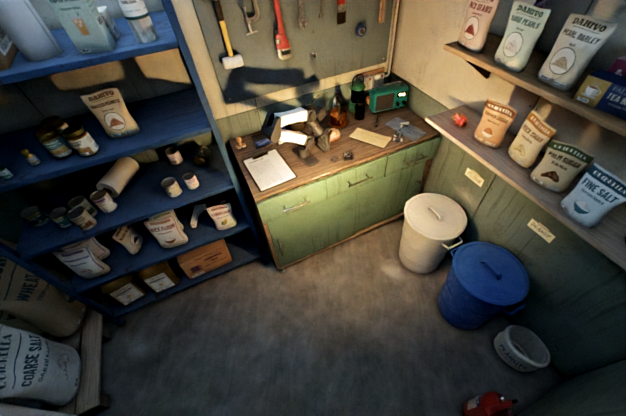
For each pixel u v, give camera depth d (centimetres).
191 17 137.3
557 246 140.5
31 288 158.7
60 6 88.8
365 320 192.7
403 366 173.7
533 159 120.0
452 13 147.2
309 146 165.9
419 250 189.4
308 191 163.6
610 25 81.8
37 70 92.9
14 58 99.5
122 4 94.8
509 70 107.1
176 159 170.3
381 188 200.9
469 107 157.5
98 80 137.9
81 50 97.9
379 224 230.9
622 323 125.9
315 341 185.5
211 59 151.7
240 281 215.9
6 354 139.6
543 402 146.4
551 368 169.4
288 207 165.3
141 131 131.1
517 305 178.0
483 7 108.9
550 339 164.3
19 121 135.2
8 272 157.4
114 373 178.7
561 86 95.3
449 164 188.1
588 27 85.9
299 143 161.1
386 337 185.0
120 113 121.9
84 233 141.1
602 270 125.6
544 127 113.2
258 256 214.4
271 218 165.2
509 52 104.7
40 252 135.6
